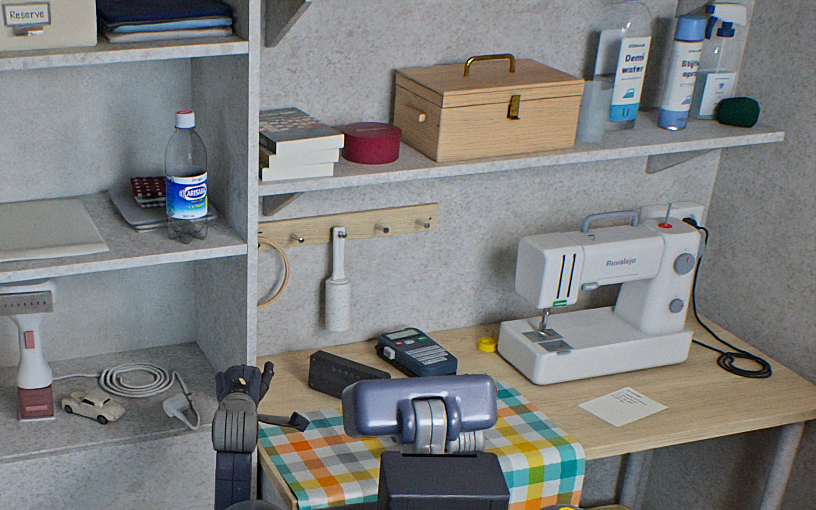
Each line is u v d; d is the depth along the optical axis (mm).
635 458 2879
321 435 2172
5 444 2019
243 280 1976
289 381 2370
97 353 2328
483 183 2432
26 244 1913
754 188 2493
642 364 2387
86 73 2043
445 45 2250
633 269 2304
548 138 2164
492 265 2544
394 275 2480
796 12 2306
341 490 2003
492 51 2286
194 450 2072
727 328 2645
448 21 2227
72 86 2047
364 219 2371
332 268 2425
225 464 1733
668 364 2414
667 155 2459
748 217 2525
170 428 2065
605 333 2387
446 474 1232
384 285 2485
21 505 2020
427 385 1359
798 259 2402
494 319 2620
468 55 2275
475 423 1363
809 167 2335
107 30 1773
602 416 2234
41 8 1675
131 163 2150
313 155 2030
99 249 1883
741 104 2298
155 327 2339
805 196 2357
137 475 2062
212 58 1952
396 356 2402
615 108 2265
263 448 2135
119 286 2269
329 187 2050
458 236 2479
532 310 2640
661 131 2296
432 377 1369
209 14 1768
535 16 2277
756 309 2544
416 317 2552
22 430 2062
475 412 1362
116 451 2023
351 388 1373
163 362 2297
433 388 1359
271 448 2133
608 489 3010
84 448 2011
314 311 2464
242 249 1923
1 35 1680
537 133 2151
